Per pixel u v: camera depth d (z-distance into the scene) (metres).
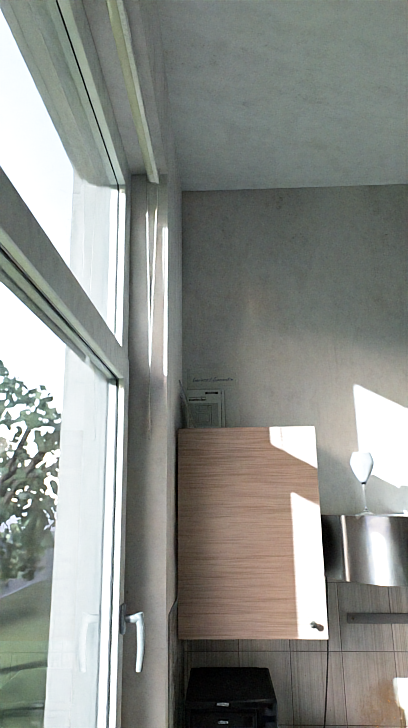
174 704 1.663
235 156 2.333
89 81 1.307
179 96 1.984
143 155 1.669
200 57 1.812
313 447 1.921
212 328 2.423
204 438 1.942
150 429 1.645
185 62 1.832
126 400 1.548
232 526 1.867
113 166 1.637
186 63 1.836
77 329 1.078
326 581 2.135
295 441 1.928
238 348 2.396
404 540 1.717
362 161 2.382
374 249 2.484
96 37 1.308
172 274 1.967
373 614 2.102
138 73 1.370
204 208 2.566
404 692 2.049
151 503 1.593
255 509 1.877
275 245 2.507
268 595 1.811
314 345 2.387
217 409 2.284
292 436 1.932
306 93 1.978
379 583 1.724
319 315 2.419
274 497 1.885
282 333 2.405
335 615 2.120
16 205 0.729
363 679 2.064
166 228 1.804
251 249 2.507
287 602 1.803
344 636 2.101
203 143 2.246
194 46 1.769
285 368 2.367
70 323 1.045
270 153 2.316
